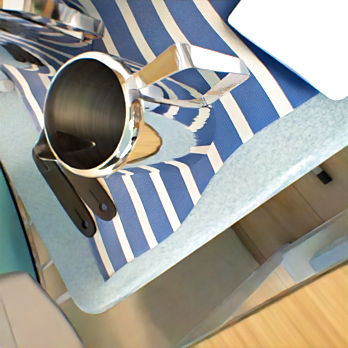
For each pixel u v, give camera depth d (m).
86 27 0.243
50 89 0.195
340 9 0.174
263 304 0.381
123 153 0.166
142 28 0.273
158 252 0.276
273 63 0.217
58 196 0.335
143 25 0.272
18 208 0.403
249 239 1.153
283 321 0.343
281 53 0.191
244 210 0.238
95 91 0.223
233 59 0.185
